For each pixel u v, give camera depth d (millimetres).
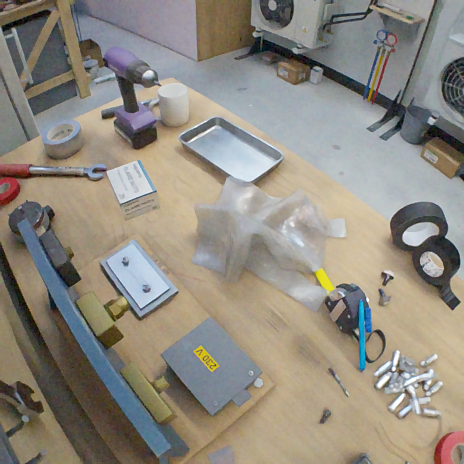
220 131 867
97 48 2872
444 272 551
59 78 2412
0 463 157
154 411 309
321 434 438
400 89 2392
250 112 2514
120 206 642
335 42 2597
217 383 426
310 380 491
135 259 580
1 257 763
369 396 472
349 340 533
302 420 452
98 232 657
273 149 786
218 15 2838
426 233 631
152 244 643
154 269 575
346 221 692
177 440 347
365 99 2760
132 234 656
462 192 2074
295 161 804
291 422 451
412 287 596
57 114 2512
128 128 789
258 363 508
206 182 750
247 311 564
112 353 417
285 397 475
